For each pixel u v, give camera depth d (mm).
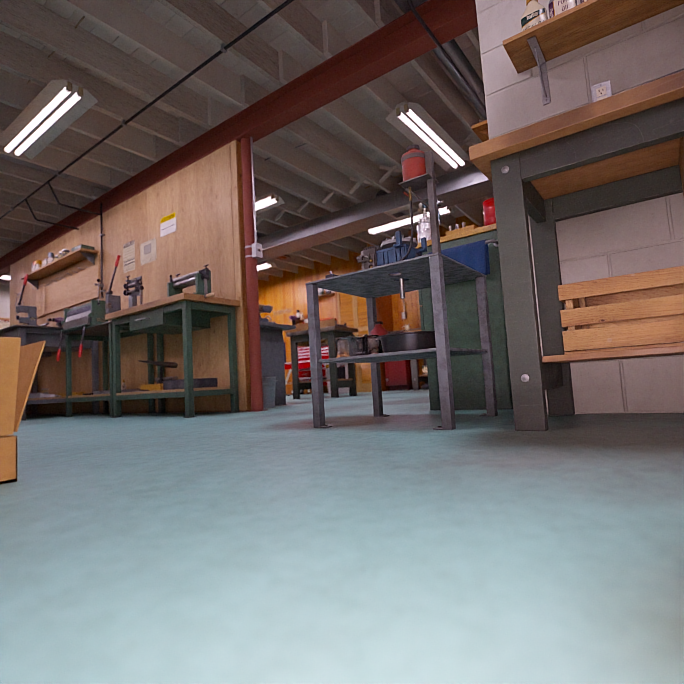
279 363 4213
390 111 3627
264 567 439
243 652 299
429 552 453
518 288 1358
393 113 3590
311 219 5922
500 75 1963
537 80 1869
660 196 1566
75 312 4143
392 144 4450
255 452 1225
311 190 5307
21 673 287
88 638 326
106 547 522
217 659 292
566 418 1601
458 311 2319
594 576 377
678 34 1584
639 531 472
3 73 3195
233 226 3512
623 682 247
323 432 1627
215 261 3629
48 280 5541
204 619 345
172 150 4263
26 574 452
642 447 949
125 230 4500
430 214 1609
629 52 1673
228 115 3797
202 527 580
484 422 1638
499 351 2188
